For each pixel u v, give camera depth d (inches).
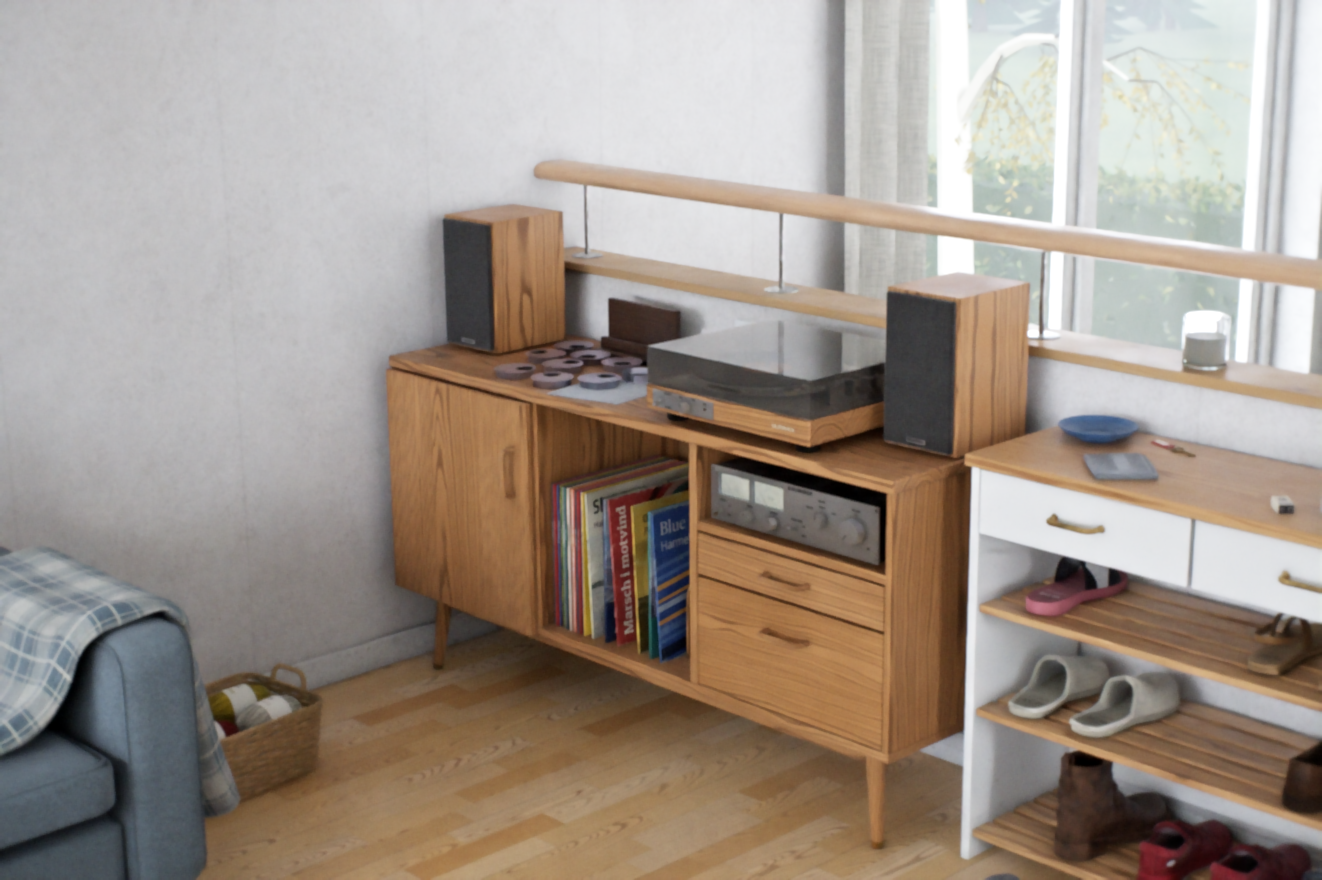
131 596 139.21
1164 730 148.09
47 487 167.27
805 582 154.94
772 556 156.90
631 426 165.10
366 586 191.52
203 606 179.59
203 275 173.74
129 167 167.24
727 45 211.21
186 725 137.07
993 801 156.14
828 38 221.41
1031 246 157.59
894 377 153.62
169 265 171.35
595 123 200.79
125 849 136.96
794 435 153.05
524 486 175.29
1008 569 152.12
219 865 155.51
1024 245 158.03
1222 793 138.44
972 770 153.52
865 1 220.93
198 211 172.33
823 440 153.13
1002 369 153.46
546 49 194.93
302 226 179.67
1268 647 139.44
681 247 211.81
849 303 174.00
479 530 180.84
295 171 178.18
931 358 150.80
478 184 192.20
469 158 190.93
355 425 187.38
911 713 153.20
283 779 169.24
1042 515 144.27
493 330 185.29
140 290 169.91
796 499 154.73
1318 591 128.43
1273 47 296.43
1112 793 150.35
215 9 170.07
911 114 227.85
